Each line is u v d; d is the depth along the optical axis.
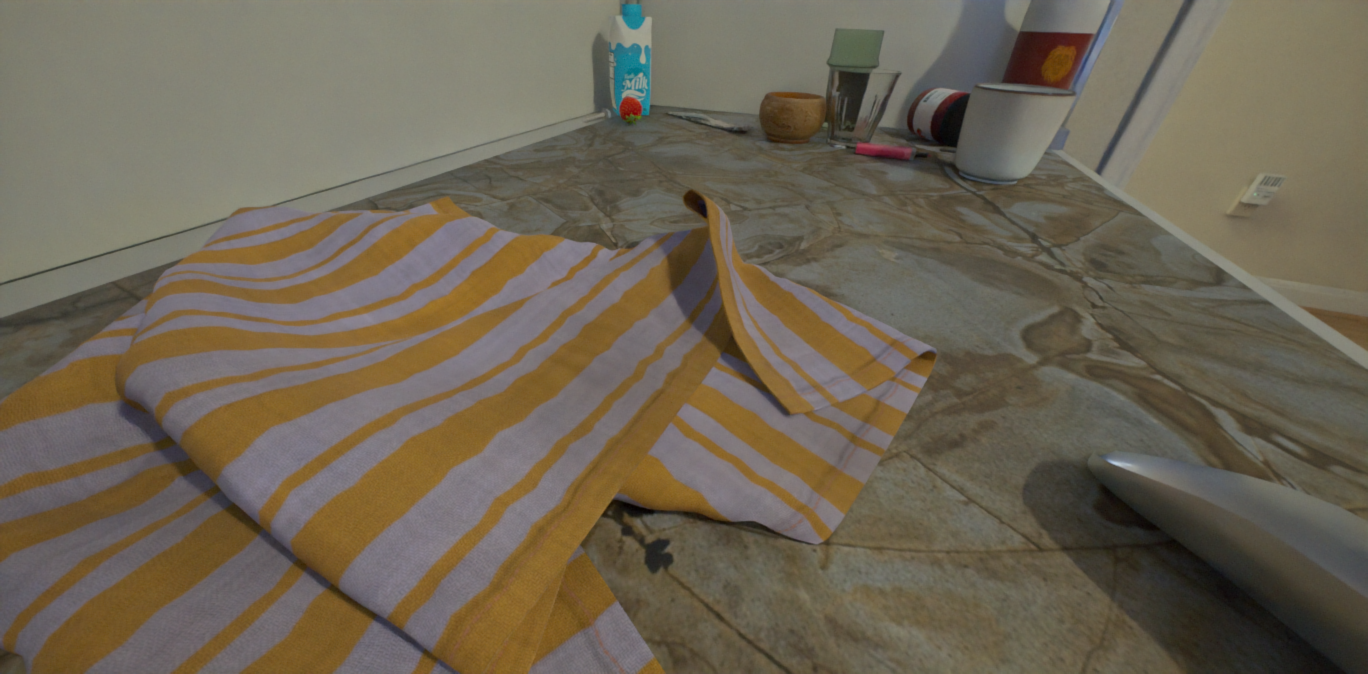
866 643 0.119
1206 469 0.158
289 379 0.151
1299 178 1.856
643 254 0.269
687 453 0.155
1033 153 0.459
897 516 0.150
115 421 0.152
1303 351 0.239
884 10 0.699
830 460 0.166
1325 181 1.834
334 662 0.108
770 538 0.142
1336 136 1.765
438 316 0.229
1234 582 0.124
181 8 0.302
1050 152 0.631
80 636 0.104
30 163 0.260
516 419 0.156
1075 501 0.157
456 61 0.512
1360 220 1.851
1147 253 0.343
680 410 0.173
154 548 0.124
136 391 0.133
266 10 0.344
